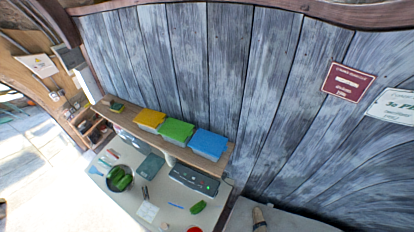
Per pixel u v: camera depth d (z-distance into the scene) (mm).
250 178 984
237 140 779
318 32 335
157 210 919
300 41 376
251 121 653
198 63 585
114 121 911
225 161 723
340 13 277
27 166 1935
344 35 303
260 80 514
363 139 441
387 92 322
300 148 621
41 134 2421
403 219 597
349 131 455
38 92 1368
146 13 527
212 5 418
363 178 545
